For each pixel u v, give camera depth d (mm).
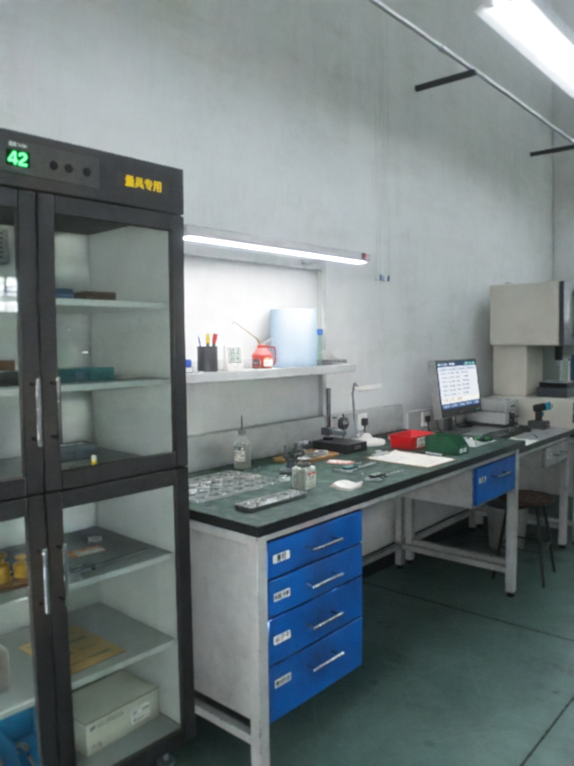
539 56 2758
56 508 1563
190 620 1899
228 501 2028
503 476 3041
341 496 2080
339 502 2020
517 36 2572
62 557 1542
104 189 1633
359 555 2157
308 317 2706
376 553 3463
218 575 1955
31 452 1510
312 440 3021
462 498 2870
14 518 1483
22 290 1480
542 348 4437
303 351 2701
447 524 4042
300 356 2698
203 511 1910
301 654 1943
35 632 1528
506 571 3208
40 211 1505
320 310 3070
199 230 2069
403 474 2408
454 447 2776
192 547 2031
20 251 1473
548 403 3860
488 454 2844
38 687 1536
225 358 2479
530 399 4163
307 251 2486
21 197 1469
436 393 3600
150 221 1745
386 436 3356
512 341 4223
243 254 2659
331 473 2441
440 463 2596
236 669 1925
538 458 3635
